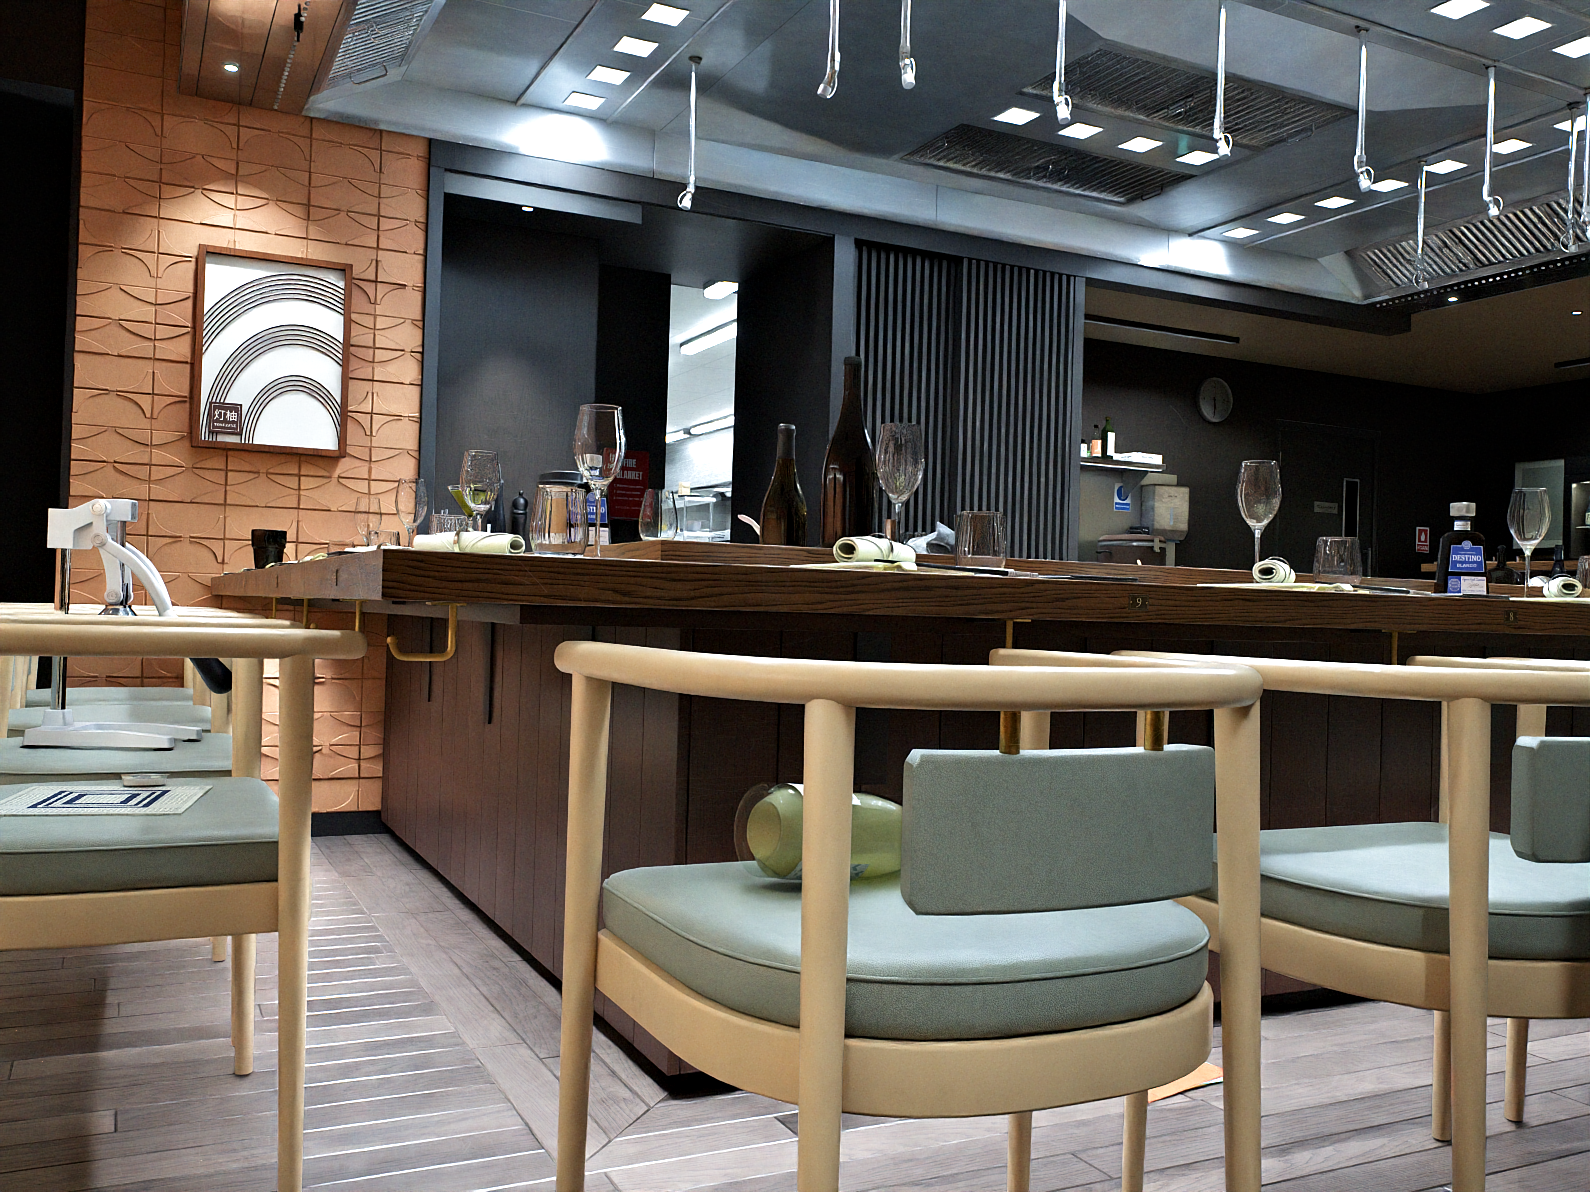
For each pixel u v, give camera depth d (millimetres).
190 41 3467
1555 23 3490
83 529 2290
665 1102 1939
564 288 4830
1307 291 5766
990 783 1018
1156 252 5399
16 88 3721
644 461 6320
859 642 2052
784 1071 1042
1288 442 9125
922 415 5003
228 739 2463
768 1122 1874
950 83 3900
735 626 1640
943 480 5057
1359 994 1396
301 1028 1515
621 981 1266
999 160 4533
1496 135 4256
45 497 5286
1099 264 5290
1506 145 4367
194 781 1877
